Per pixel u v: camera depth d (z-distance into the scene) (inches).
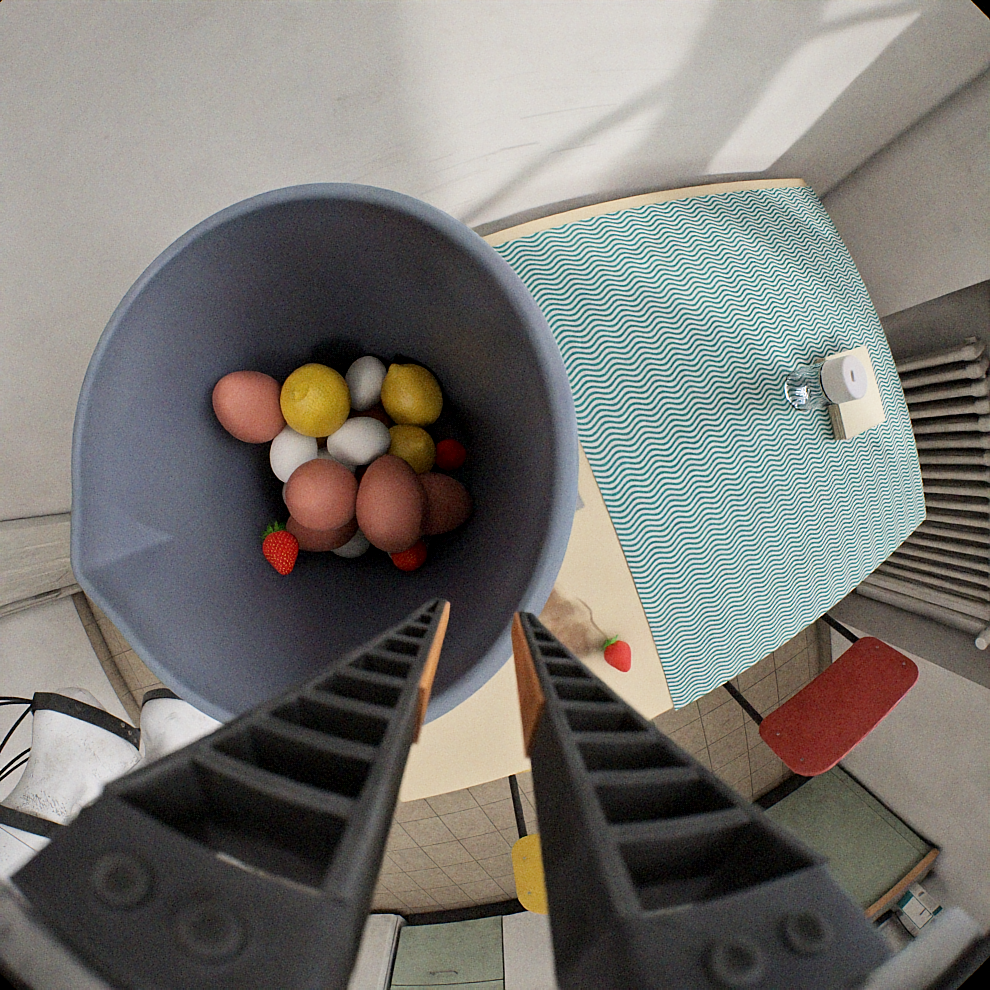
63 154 3.52
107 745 9.02
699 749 48.74
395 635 2.65
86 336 9.85
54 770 6.14
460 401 14.43
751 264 16.31
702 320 16.51
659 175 16.73
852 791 35.88
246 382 9.54
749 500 16.97
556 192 16.53
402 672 2.26
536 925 41.39
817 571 17.19
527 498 7.54
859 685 19.15
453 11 5.33
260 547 12.39
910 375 23.99
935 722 22.07
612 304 16.49
